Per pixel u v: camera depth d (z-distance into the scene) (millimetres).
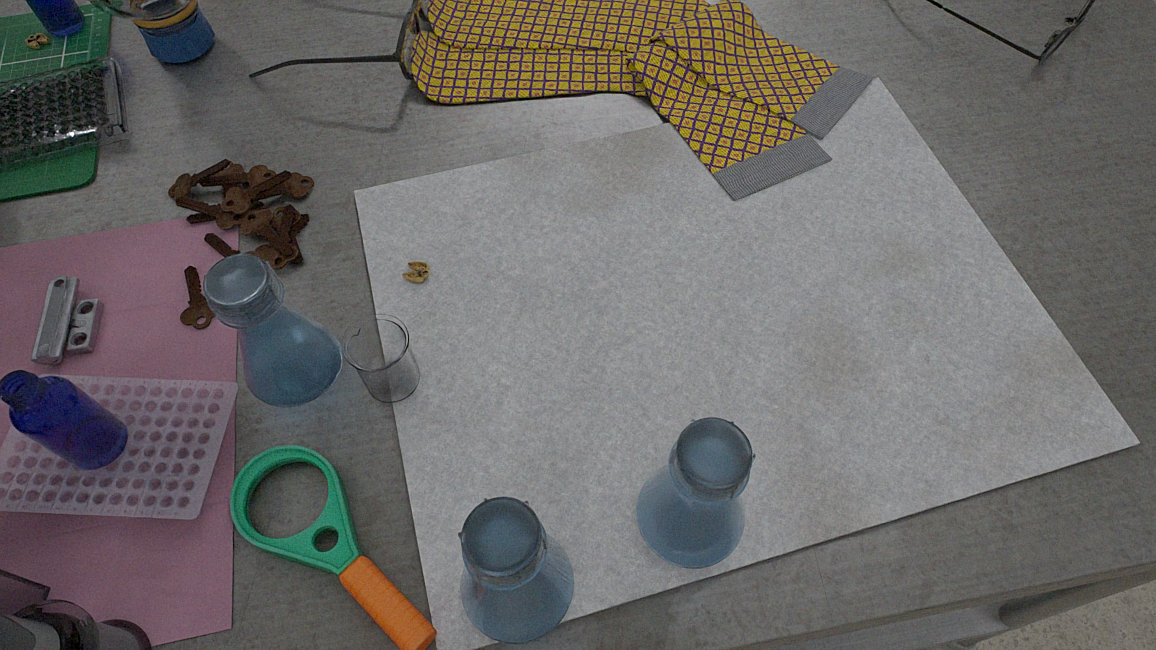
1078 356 488
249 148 589
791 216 548
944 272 522
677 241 536
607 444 458
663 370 484
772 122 592
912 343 493
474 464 452
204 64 639
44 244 541
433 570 420
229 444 462
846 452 455
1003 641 1244
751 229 542
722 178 563
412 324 502
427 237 539
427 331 499
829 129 588
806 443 458
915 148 581
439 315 505
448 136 595
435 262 527
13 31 657
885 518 434
